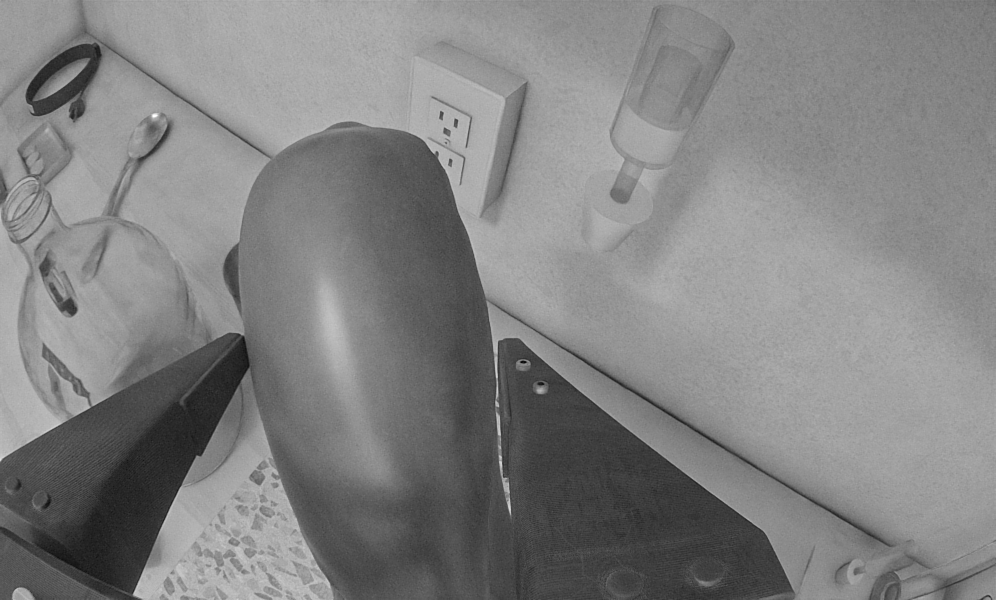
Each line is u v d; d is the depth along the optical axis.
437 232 0.116
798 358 0.383
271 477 0.420
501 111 0.347
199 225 0.552
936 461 0.345
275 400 0.107
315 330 0.102
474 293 0.120
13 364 0.395
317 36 0.436
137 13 0.593
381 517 0.100
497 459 0.126
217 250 0.538
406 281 0.107
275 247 0.106
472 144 0.383
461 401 0.110
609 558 0.058
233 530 0.384
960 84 0.181
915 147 0.226
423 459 0.103
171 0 0.521
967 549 0.371
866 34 0.205
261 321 0.107
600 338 0.510
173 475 0.083
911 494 0.390
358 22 0.400
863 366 0.346
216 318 0.495
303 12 0.423
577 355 0.550
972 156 0.199
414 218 0.113
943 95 0.193
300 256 0.104
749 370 0.424
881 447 0.382
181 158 0.602
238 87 0.567
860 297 0.313
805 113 0.261
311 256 0.104
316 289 0.103
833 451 0.424
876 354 0.331
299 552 0.388
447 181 0.127
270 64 0.502
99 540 0.054
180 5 0.518
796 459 0.463
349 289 0.103
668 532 0.062
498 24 0.337
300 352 0.103
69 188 0.543
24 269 0.462
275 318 0.105
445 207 0.122
